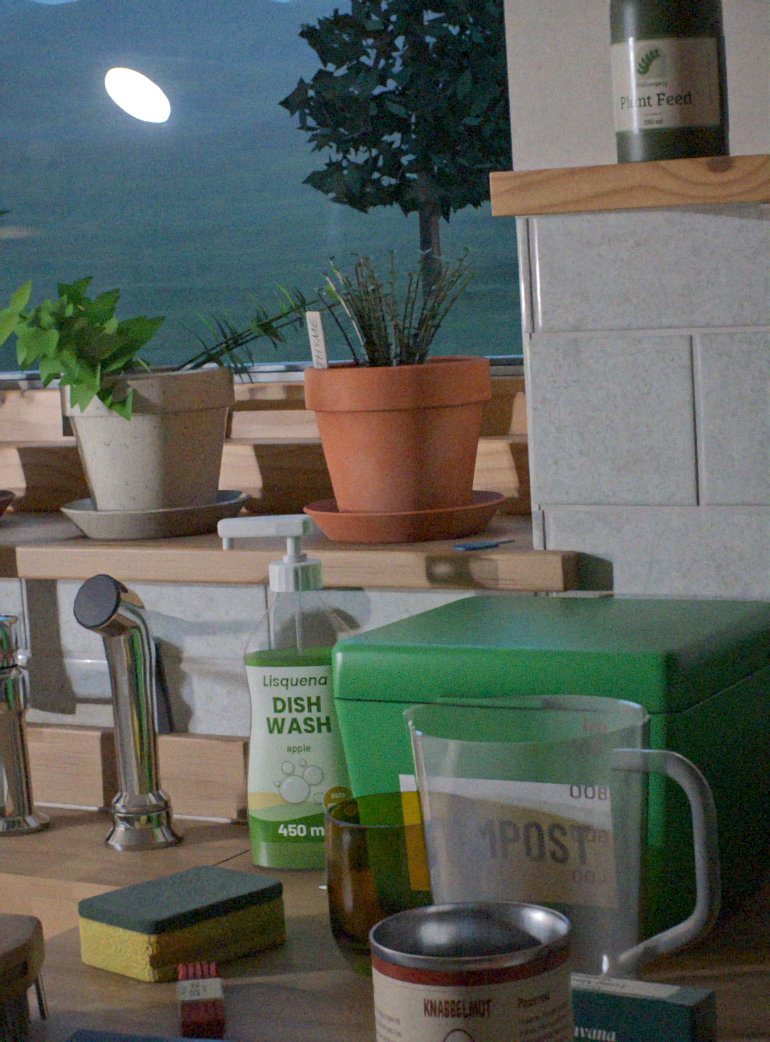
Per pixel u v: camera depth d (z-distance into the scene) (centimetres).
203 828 154.1
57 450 181.2
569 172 114.5
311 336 152.2
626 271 137.7
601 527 140.8
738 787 126.0
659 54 117.9
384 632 128.2
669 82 118.0
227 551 152.3
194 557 153.7
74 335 154.1
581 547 141.6
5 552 161.7
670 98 118.1
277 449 170.9
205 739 155.5
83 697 162.6
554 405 141.3
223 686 156.4
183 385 158.7
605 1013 95.9
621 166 113.1
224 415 163.0
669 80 118.0
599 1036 96.2
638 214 136.8
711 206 120.5
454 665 122.4
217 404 160.8
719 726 122.4
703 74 118.3
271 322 164.4
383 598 149.2
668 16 117.6
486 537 150.4
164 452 159.6
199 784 156.2
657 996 94.8
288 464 170.6
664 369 137.3
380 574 146.7
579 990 96.5
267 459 171.5
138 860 146.7
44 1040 113.0
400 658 123.9
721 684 122.1
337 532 151.3
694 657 118.7
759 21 131.4
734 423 135.5
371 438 149.3
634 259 137.3
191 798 156.7
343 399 149.0
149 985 120.9
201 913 122.6
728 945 121.8
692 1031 93.8
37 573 160.5
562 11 137.5
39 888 143.9
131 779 149.9
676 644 119.0
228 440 175.9
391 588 148.8
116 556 156.9
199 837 151.8
